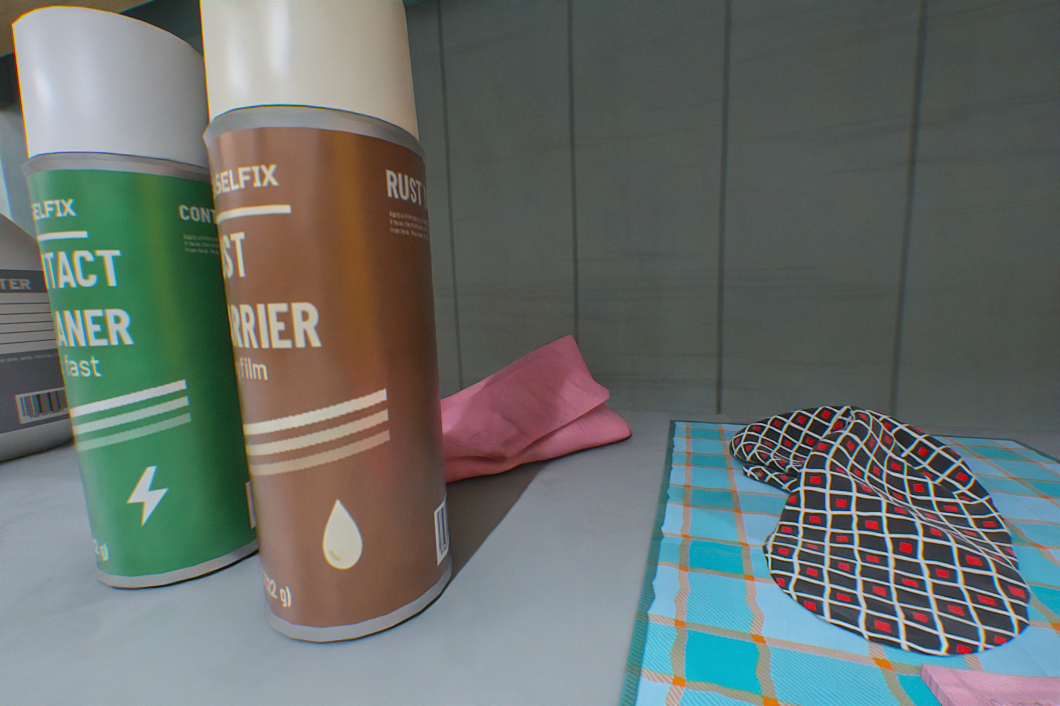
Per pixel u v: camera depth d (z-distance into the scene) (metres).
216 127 0.125
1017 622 0.137
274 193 0.123
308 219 0.125
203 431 0.176
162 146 0.162
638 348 0.445
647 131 0.414
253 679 0.130
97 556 0.177
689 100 0.400
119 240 0.157
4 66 0.527
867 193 0.367
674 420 0.370
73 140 0.151
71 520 0.232
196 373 0.173
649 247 0.428
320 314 0.128
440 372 0.524
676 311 0.429
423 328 0.152
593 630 0.144
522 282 0.475
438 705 0.120
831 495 0.197
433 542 0.159
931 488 0.208
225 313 0.182
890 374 0.380
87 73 0.150
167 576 0.174
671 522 0.208
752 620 0.145
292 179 0.123
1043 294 0.340
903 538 0.173
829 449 0.212
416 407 0.149
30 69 0.150
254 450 0.140
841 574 0.162
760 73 0.379
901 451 0.237
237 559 0.188
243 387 0.138
